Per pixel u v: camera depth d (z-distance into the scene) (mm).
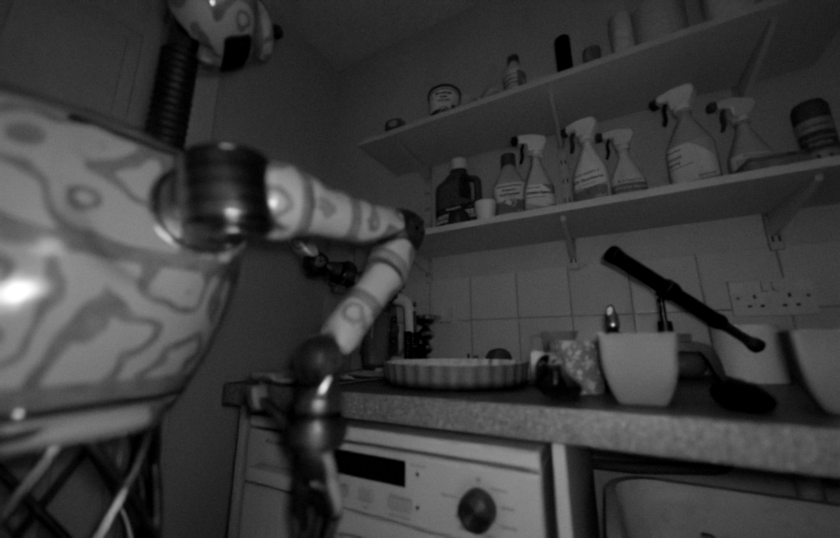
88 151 296
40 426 264
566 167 1070
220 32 480
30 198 259
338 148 1597
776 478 741
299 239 718
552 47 1185
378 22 1455
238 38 499
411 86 1457
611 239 983
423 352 887
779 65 837
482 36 1334
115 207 309
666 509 680
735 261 839
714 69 848
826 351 362
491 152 1218
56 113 287
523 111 999
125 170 318
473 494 456
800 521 600
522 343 1037
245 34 503
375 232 432
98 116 315
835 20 720
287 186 329
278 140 1333
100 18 924
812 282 763
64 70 843
